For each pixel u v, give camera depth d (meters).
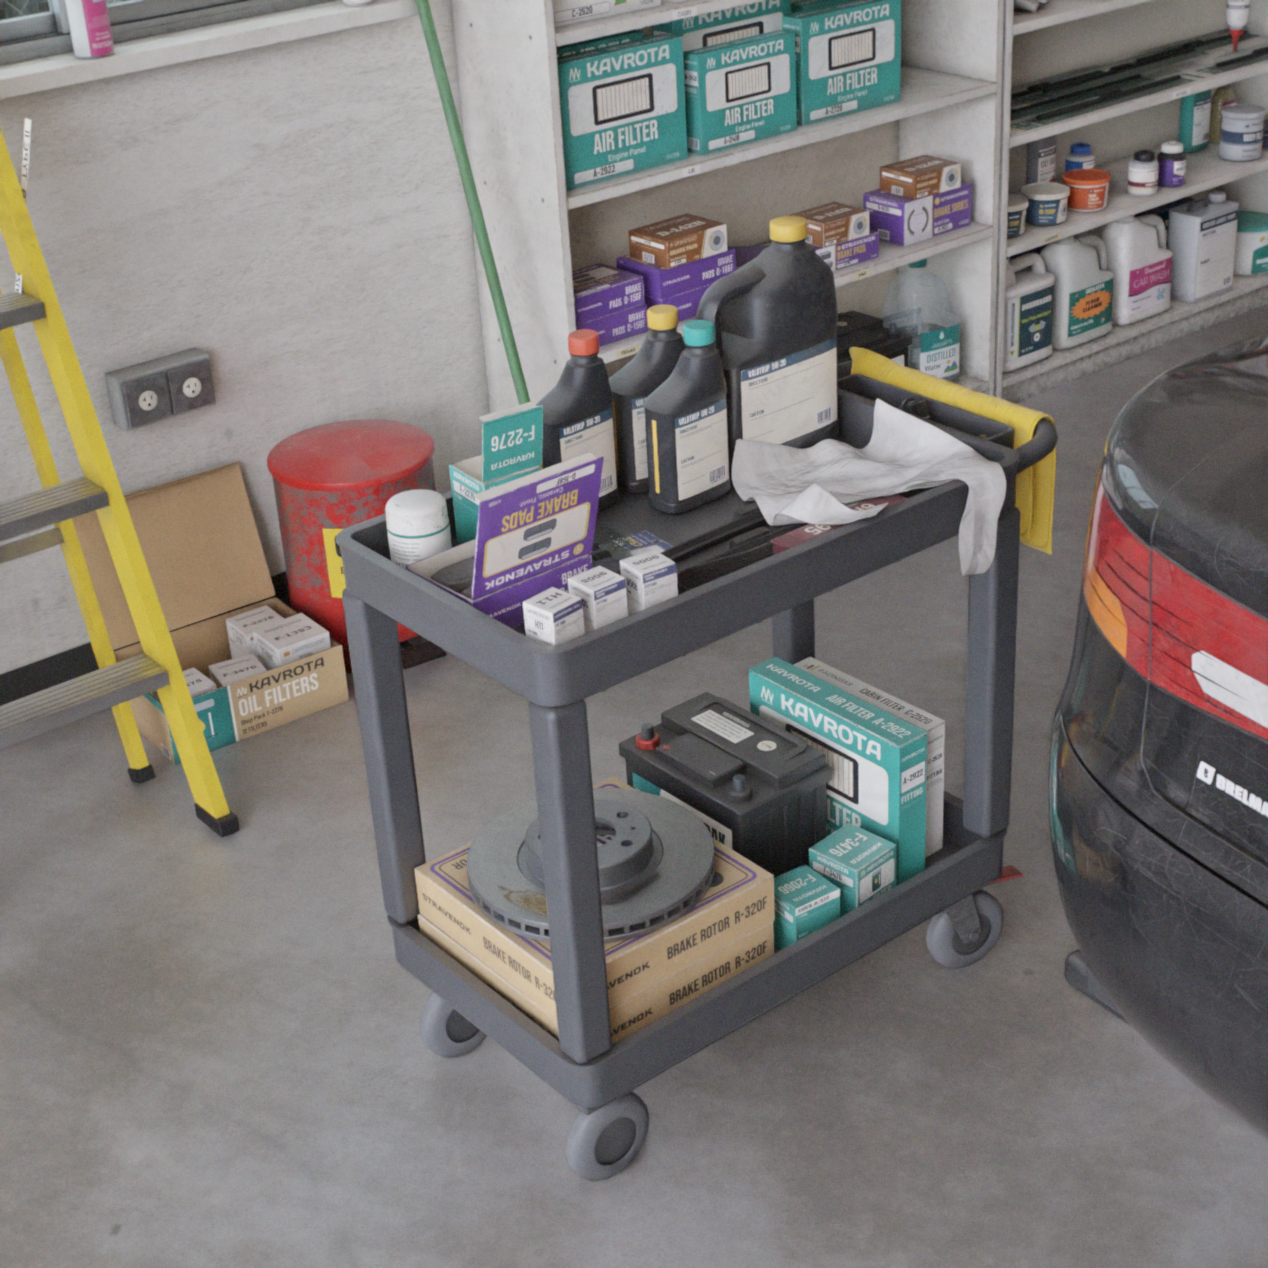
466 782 3.483
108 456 3.199
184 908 3.196
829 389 2.753
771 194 4.508
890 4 4.201
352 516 3.703
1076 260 4.829
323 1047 2.873
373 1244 2.526
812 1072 2.768
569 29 3.674
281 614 3.894
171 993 3.003
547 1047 2.472
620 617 2.267
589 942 2.365
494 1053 2.841
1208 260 5.144
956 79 4.460
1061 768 2.196
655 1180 2.599
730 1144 2.651
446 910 2.641
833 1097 2.721
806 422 2.741
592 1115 2.542
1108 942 2.138
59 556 3.708
